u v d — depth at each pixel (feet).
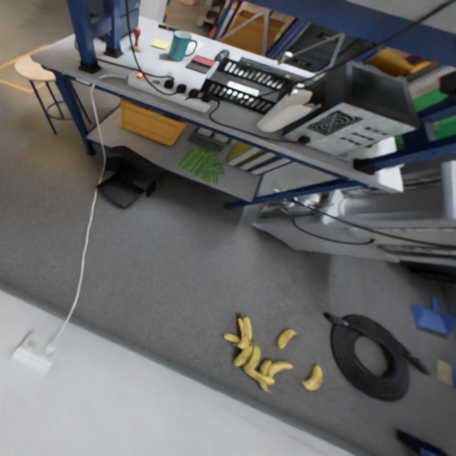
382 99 1.453
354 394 3.053
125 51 2.336
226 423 2.216
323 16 0.993
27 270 3.296
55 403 1.655
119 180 4.407
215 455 1.786
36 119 4.981
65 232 3.688
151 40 2.557
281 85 2.429
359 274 4.060
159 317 3.214
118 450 1.502
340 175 1.981
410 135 1.618
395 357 3.252
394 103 1.447
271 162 3.216
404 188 2.572
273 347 3.219
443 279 3.861
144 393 2.155
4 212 3.721
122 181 4.404
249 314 3.414
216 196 4.548
